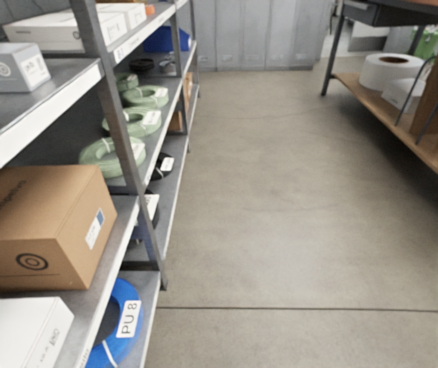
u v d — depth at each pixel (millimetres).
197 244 1224
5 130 285
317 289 1039
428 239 1217
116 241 606
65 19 604
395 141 1896
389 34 3516
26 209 468
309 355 864
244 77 3074
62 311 441
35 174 549
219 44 3064
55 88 378
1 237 419
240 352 874
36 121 328
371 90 2089
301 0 2786
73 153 904
